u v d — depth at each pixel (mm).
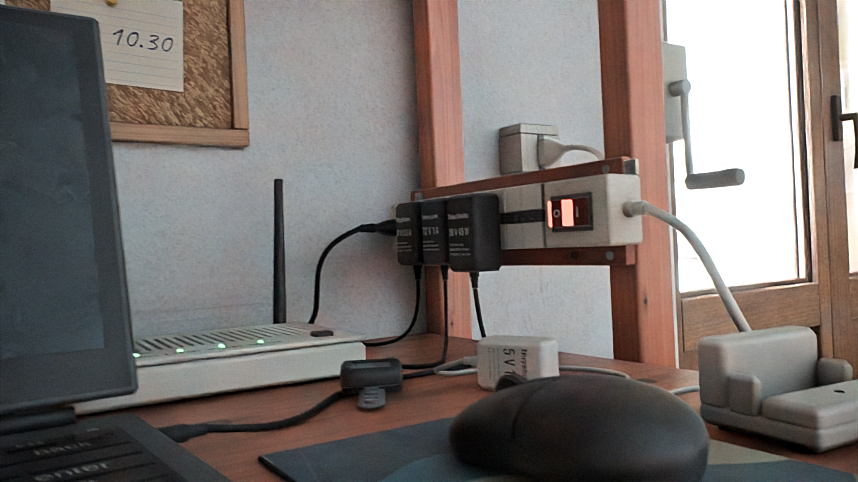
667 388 437
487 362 452
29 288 339
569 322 932
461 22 845
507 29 886
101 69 396
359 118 761
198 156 662
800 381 355
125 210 624
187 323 651
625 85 539
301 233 719
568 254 578
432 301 769
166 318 641
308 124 727
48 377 332
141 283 630
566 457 241
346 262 747
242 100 674
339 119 747
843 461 286
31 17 381
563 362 547
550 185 540
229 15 671
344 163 749
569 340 931
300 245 718
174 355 454
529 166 841
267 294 696
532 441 253
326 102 739
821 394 314
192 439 365
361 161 761
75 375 339
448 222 598
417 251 649
